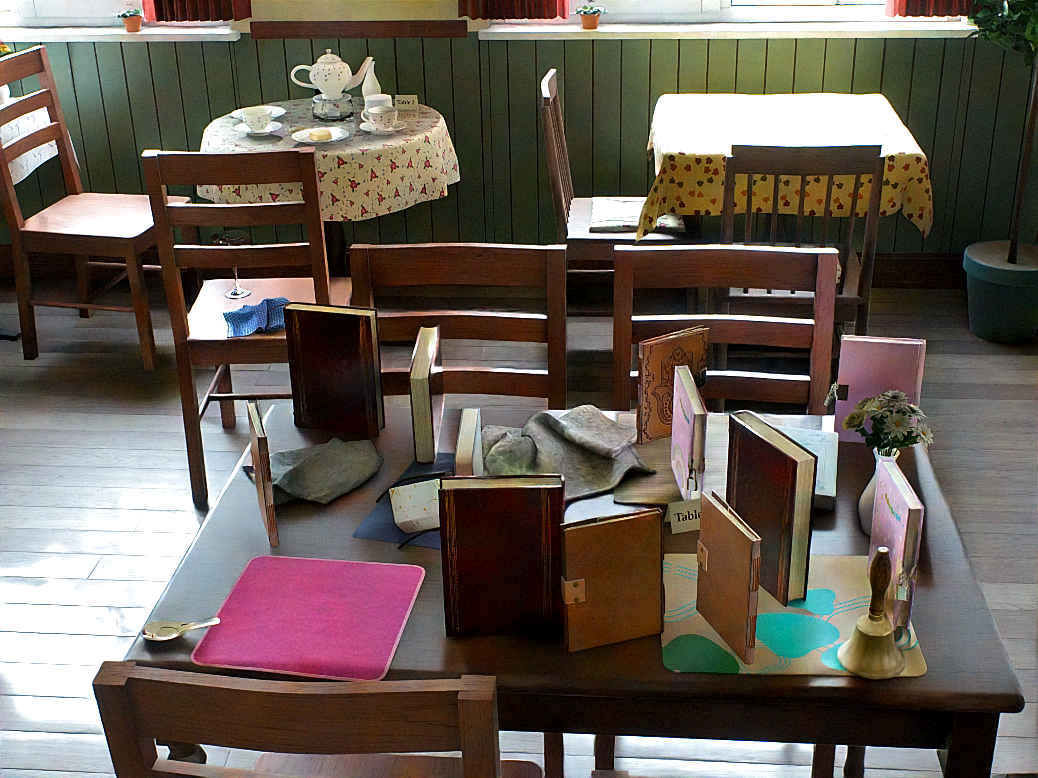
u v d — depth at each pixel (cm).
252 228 500.5
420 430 213.4
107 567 329.5
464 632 173.5
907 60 453.1
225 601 182.0
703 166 376.7
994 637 171.1
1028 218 472.3
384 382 260.8
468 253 252.5
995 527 337.2
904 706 162.1
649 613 171.3
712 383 256.3
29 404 414.5
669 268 249.5
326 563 190.1
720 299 361.0
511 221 490.3
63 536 343.2
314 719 133.8
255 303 362.7
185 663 170.2
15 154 426.0
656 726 171.7
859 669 164.2
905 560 168.7
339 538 196.3
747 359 433.1
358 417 224.9
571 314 417.7
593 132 473.5
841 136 391.7
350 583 185.3
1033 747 263.1
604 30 453.5
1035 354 431.8
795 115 415.2
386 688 132.9
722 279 250.1
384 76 471.8
